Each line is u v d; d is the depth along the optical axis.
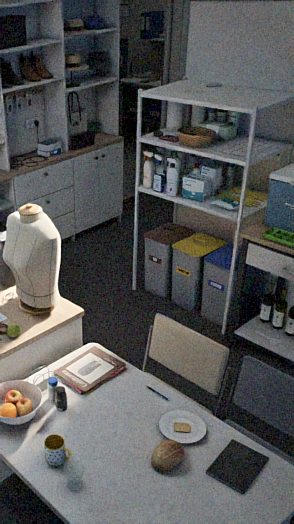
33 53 4.651
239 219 3.450
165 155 6.496
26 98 4.740
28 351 2.619
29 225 2.503
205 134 3.642
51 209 5.030
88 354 2.662
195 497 1.947
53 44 4.558
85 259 5.085
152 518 1.889
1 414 2.300
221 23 3.562
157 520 1.881
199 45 3.748
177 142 3.694
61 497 1.992
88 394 2.442
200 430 2.192
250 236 3.289
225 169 3.967
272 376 2.381
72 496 1.992
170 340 2.772
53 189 4.949
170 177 3.793
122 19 7.947
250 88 3.536
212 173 3.724
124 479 2.038
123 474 2.058
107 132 5.366
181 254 4.051
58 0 4.320
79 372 2.552
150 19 7.228
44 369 2.621
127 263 4.956
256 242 3.304
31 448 2.204
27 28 4.547
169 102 3.819
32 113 4.916
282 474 2.001
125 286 4.619
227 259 3.844
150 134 3.903
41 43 4.357
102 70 5.104
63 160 4.903
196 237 4.171
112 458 2.127
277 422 2.420
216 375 2.601
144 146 7.855
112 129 5.297
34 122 4.954
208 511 1.895
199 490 1.971
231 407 3.323
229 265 3.771
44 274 2.563
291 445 3.039
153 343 2.879
